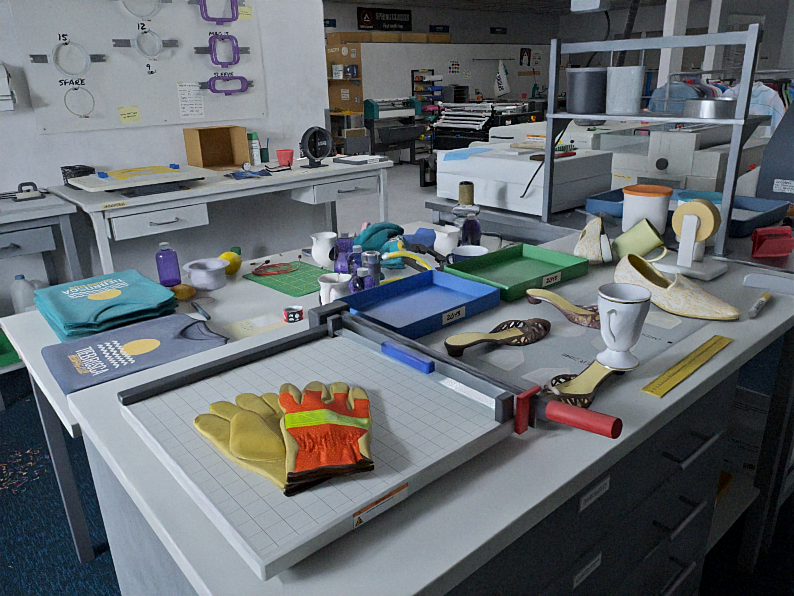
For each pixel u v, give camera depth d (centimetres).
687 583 132.8
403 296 145.7
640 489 101.5
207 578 65.3
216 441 81.6
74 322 143.5
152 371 112.5
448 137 738.1
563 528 86.0
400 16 1257.4
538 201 217.5
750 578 175.4
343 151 974.7
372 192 377.7
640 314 97.8
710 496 128.3
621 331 99.5
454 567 66.0
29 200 278.9
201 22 353.6
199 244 387.1
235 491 73.3
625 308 97.2
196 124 367.3
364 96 941.5
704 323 125.8
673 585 113.3
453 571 66.1
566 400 93.9
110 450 88.7
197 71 358.9
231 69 372.0
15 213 257.2
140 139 348.3
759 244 166.1
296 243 434.9
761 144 381.6
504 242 220.3
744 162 370.0
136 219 287.9
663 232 193.9
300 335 113.3
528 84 1188.3
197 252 387.5
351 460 74.1
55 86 313.6
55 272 330.6
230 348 121.2
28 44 301.7
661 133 366.8
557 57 194.4
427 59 1006.1
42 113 312.7
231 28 365.9
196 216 306.9
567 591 92.1
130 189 284.3
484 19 1417.4
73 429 111.3
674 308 130.0
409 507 75.1
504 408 84.6
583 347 116.7
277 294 174.5
